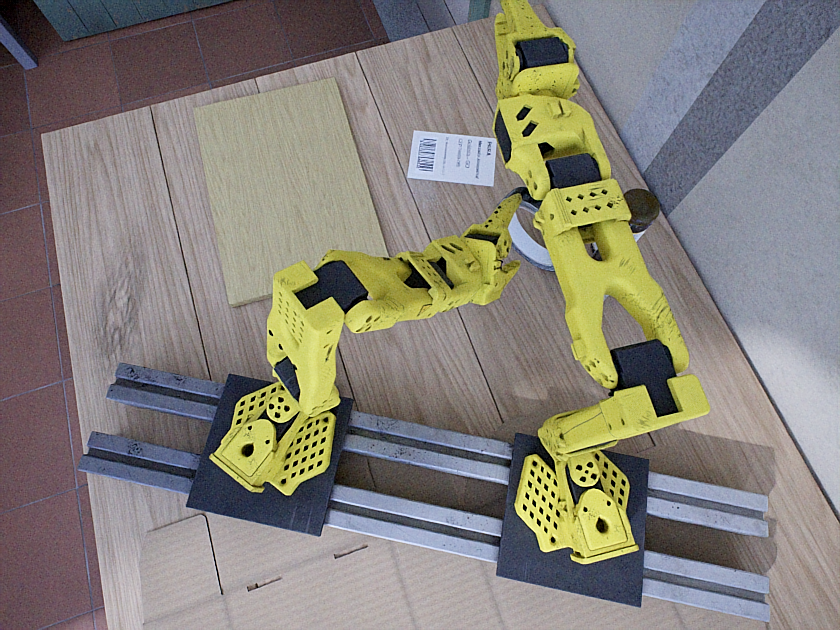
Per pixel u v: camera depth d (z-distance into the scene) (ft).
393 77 2.472
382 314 1.150
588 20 2.376
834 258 1.577
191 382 1.838
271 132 2.316
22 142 5.660
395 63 2.501
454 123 2.387
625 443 1.919
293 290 1.072
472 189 2.272
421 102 2.425
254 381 1.821
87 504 4.446
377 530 1.683
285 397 1.557
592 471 1.494
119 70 5.996
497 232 1.717
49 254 5.219
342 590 1.743
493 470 1.747
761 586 1.637
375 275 1.291
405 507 1.707
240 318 2.068
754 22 1.587
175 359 2.011
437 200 2.253
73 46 6.109
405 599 1.736
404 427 1.792
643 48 2.089
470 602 1.734
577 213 1.108
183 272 2.132
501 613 1.725
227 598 1.733
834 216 1.535
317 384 1.230
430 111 2.408
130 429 1.922
